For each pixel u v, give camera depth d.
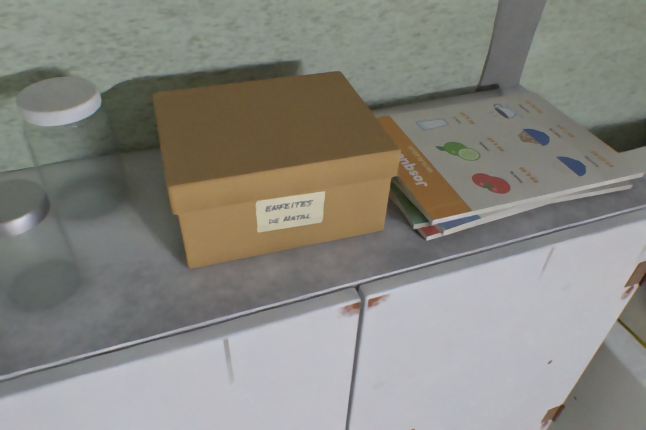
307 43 0.640
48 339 0.433
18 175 0.600
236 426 0.542
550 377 0.769
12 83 0.549
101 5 0.533
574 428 0.964
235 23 0.593
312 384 0.542
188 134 0.485
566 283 0.599
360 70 0.691
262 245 0.504
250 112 0.518
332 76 0.581
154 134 0.645
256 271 0.497
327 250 0.521
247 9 0.588
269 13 0.600
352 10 0.633
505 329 0.619
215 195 0.443
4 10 0.505
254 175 0.443
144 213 0.556
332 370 0.538
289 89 0.556
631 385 0.815
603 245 0.573
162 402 0.469
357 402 0.603
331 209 0.501
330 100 0.540
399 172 0.582
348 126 0.503
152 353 0.428
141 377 0.437
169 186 0.427
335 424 0.619
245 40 0.610
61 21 0.529
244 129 0.494
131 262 0.501
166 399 0.469
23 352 0.423
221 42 0.601
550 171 0.591
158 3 0.551
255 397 0.519
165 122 0.500
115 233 0.531
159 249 0.516
